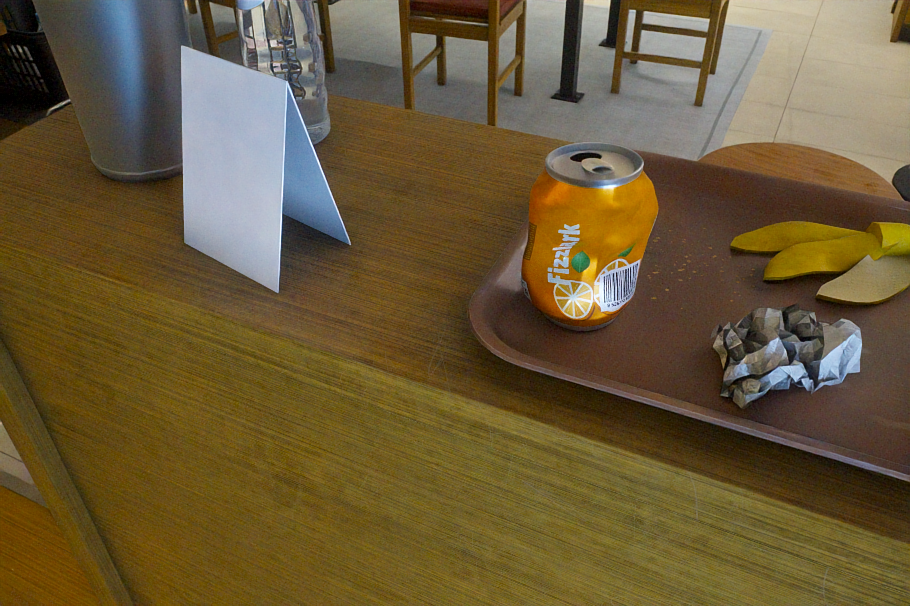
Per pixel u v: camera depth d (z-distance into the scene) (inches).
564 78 134.41
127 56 22.74
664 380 17.82
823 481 15.72
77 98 23.79
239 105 19.48
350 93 139.60
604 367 18.18
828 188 22.84
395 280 21.12
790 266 20.41
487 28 117.23
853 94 137.03
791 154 52.46
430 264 21.66
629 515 18.77
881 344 18.66
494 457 19.76
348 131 28.00
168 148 24.96
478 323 18.34
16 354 28.60
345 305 20.31
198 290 20.90
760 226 22.65
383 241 22.57
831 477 15.80
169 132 24.71
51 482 32.44
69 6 21.64
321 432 22.60
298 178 21.44
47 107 79.88
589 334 19.09
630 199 16.92
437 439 20.37
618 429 16.88
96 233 23.11
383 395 18.97
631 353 18.54
